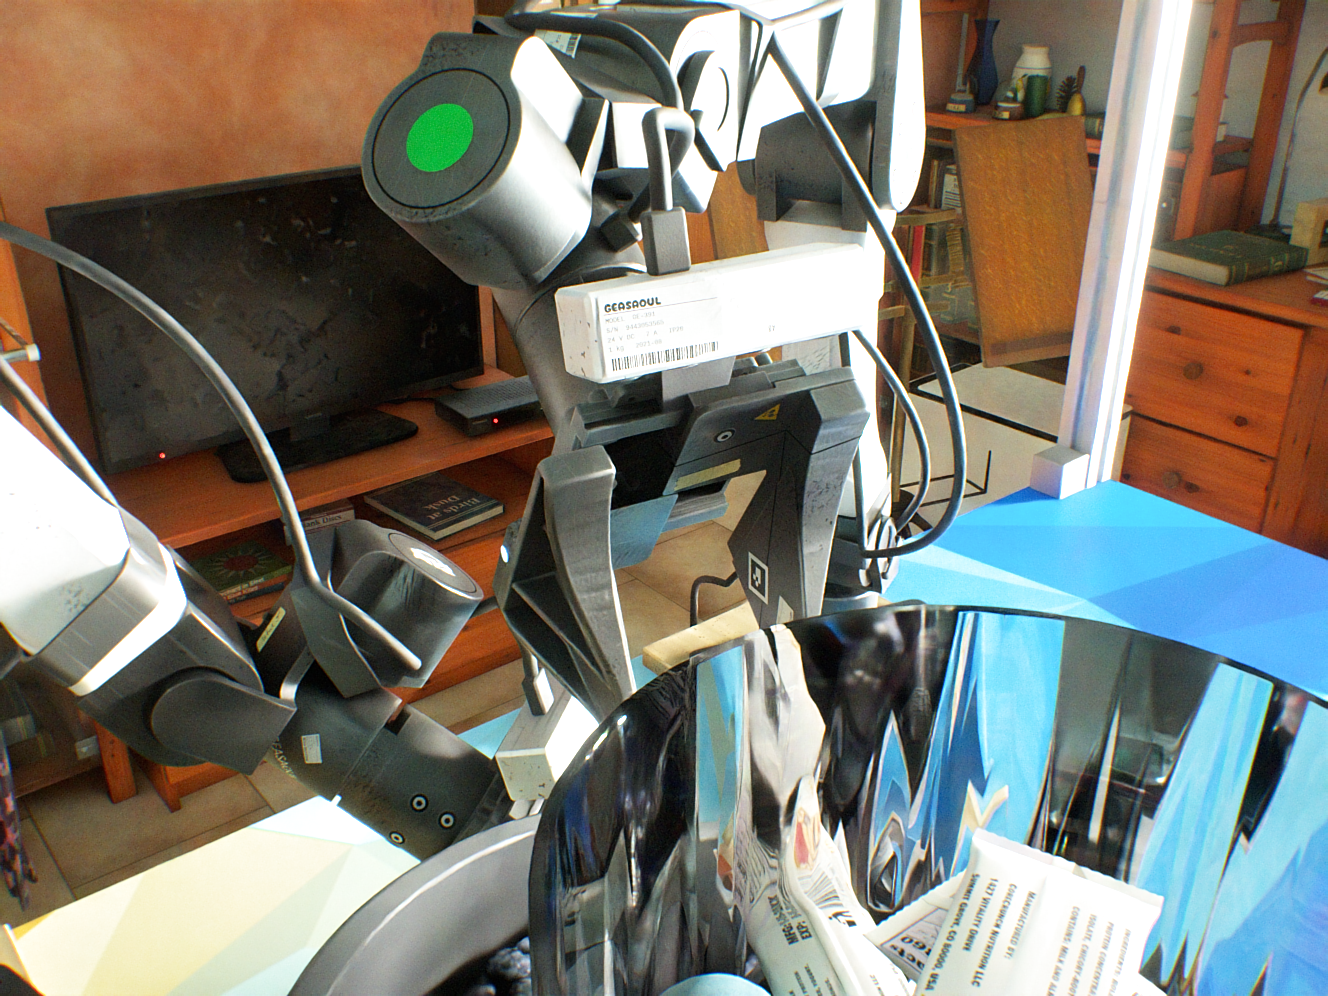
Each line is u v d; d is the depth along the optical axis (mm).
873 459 817
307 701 571
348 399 2316
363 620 543
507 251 405
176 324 490
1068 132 2119
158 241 1997
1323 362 2445
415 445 2313
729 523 3180
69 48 2053
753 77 503
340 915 715
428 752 582
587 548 391
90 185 2144
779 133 690
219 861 755
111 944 695
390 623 565
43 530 479
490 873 424
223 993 665
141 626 503
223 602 576
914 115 689
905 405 750
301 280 2177
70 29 2045
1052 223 2119
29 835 2134
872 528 832
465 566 2381
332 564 568
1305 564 1086
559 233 414
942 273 3404
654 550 3051
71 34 2048
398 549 574
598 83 445
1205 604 1026
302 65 2302
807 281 369
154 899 726
